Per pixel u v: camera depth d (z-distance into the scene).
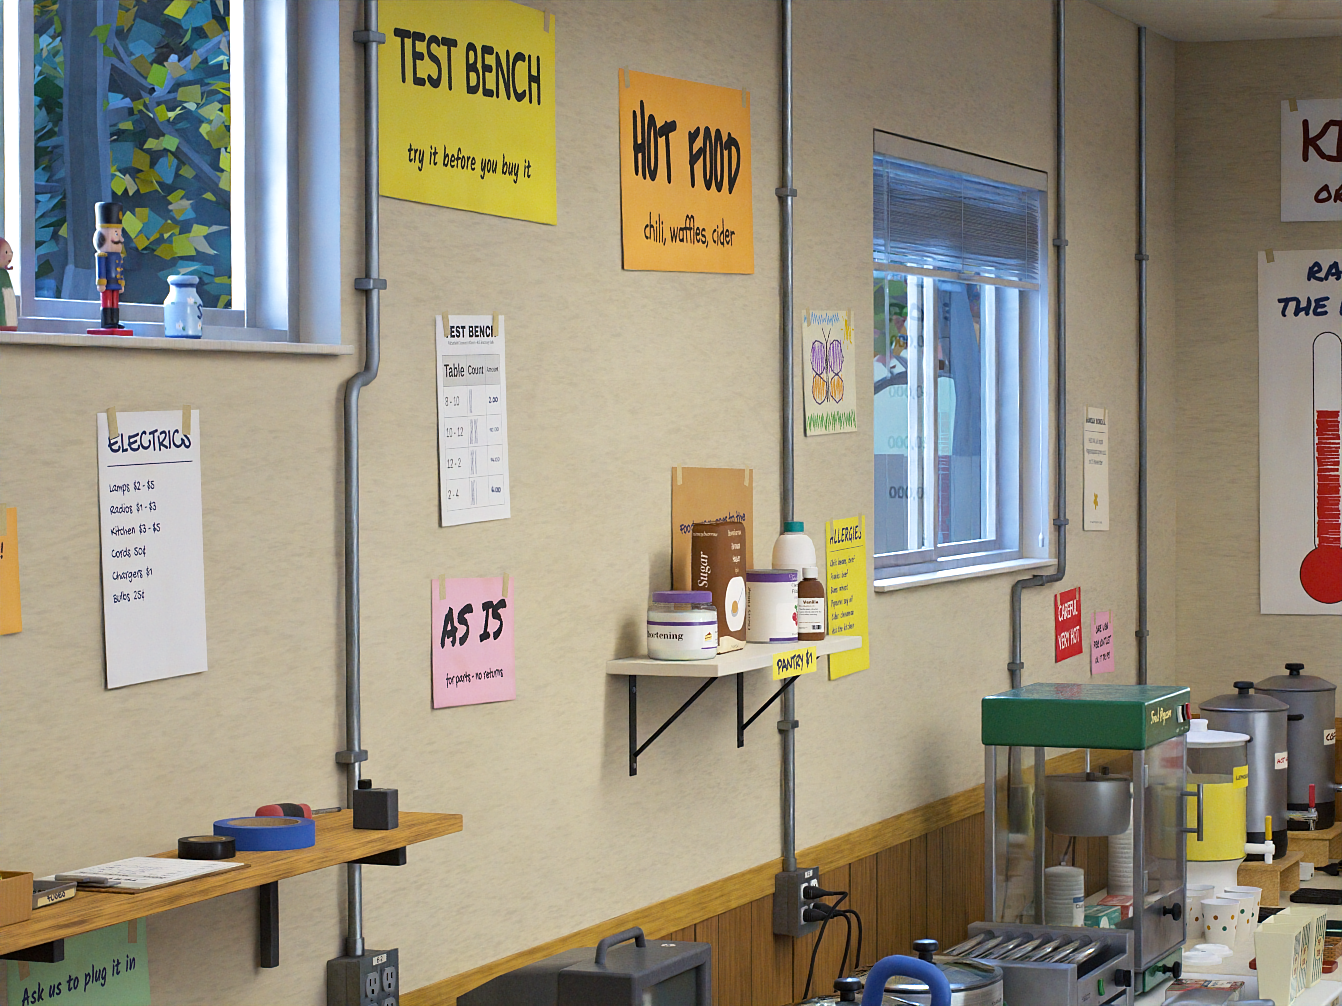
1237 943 6.767
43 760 3.496
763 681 5.536
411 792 4.310
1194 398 8.274
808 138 5.729
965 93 6.596
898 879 6.216
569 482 4.781
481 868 4.511
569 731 4.786
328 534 4.092
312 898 4.058
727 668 4.879
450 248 4.409
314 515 4.058
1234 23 7.843
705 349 5.279
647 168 5.042
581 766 4.827
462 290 4.444
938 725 6.451
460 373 4.436
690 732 5.228
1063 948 5.788
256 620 3.924
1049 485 7.195
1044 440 7.187
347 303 4.135
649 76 5.052
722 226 5.338
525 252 4.633
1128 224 7.836
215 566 3.833
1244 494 8.233
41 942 3.089
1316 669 8.177
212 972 3.830
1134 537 7.906
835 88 5.860
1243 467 8.232
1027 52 7.015
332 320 4.123
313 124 4.126
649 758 5.070
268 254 4.118
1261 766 7.331
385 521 4.236
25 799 3.464
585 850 4.842
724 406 5.359
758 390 5.505
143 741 3.685
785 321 5.589
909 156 6.256
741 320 5.429
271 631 3.958
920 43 6.320
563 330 4.757
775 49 5.572
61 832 3.529
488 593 4.524
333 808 3.922
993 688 6.803
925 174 6.437
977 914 6.700
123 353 3.641
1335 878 7.709
